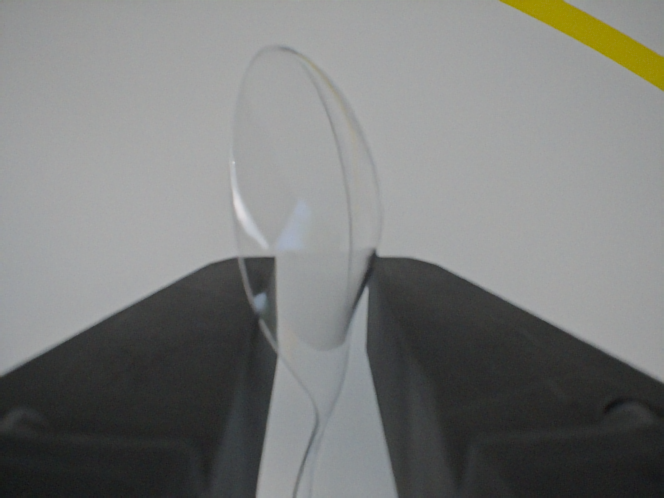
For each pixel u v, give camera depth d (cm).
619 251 18.4
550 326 6.7
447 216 19.2
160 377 5.1
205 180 20.2
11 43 24.4
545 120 20.9
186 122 21.4
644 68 22.1
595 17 23.5
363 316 17.8
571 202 19.3
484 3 23.8
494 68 22.1
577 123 20.8
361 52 22.6
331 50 22.7
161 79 22.4
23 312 18.2
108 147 21.1
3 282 18.7
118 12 24.6
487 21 23.3
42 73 23.2
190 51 23.1
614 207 19.2
